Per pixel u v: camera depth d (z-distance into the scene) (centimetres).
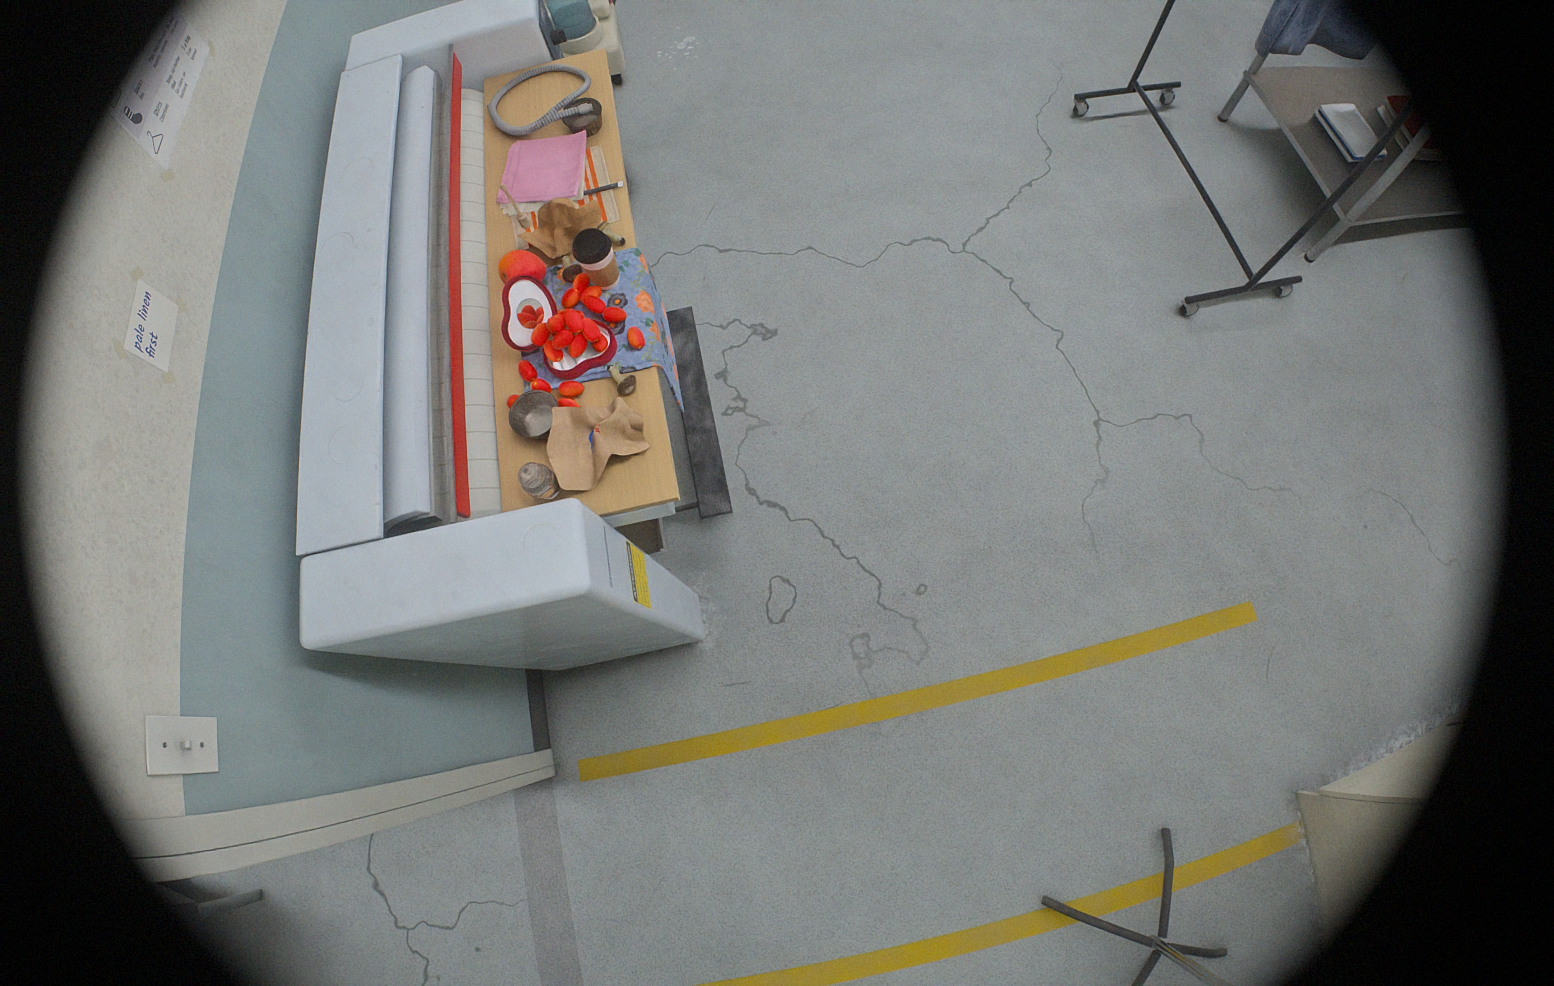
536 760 165.6
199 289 86.1
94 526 62.5
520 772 154.9
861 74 253.2
